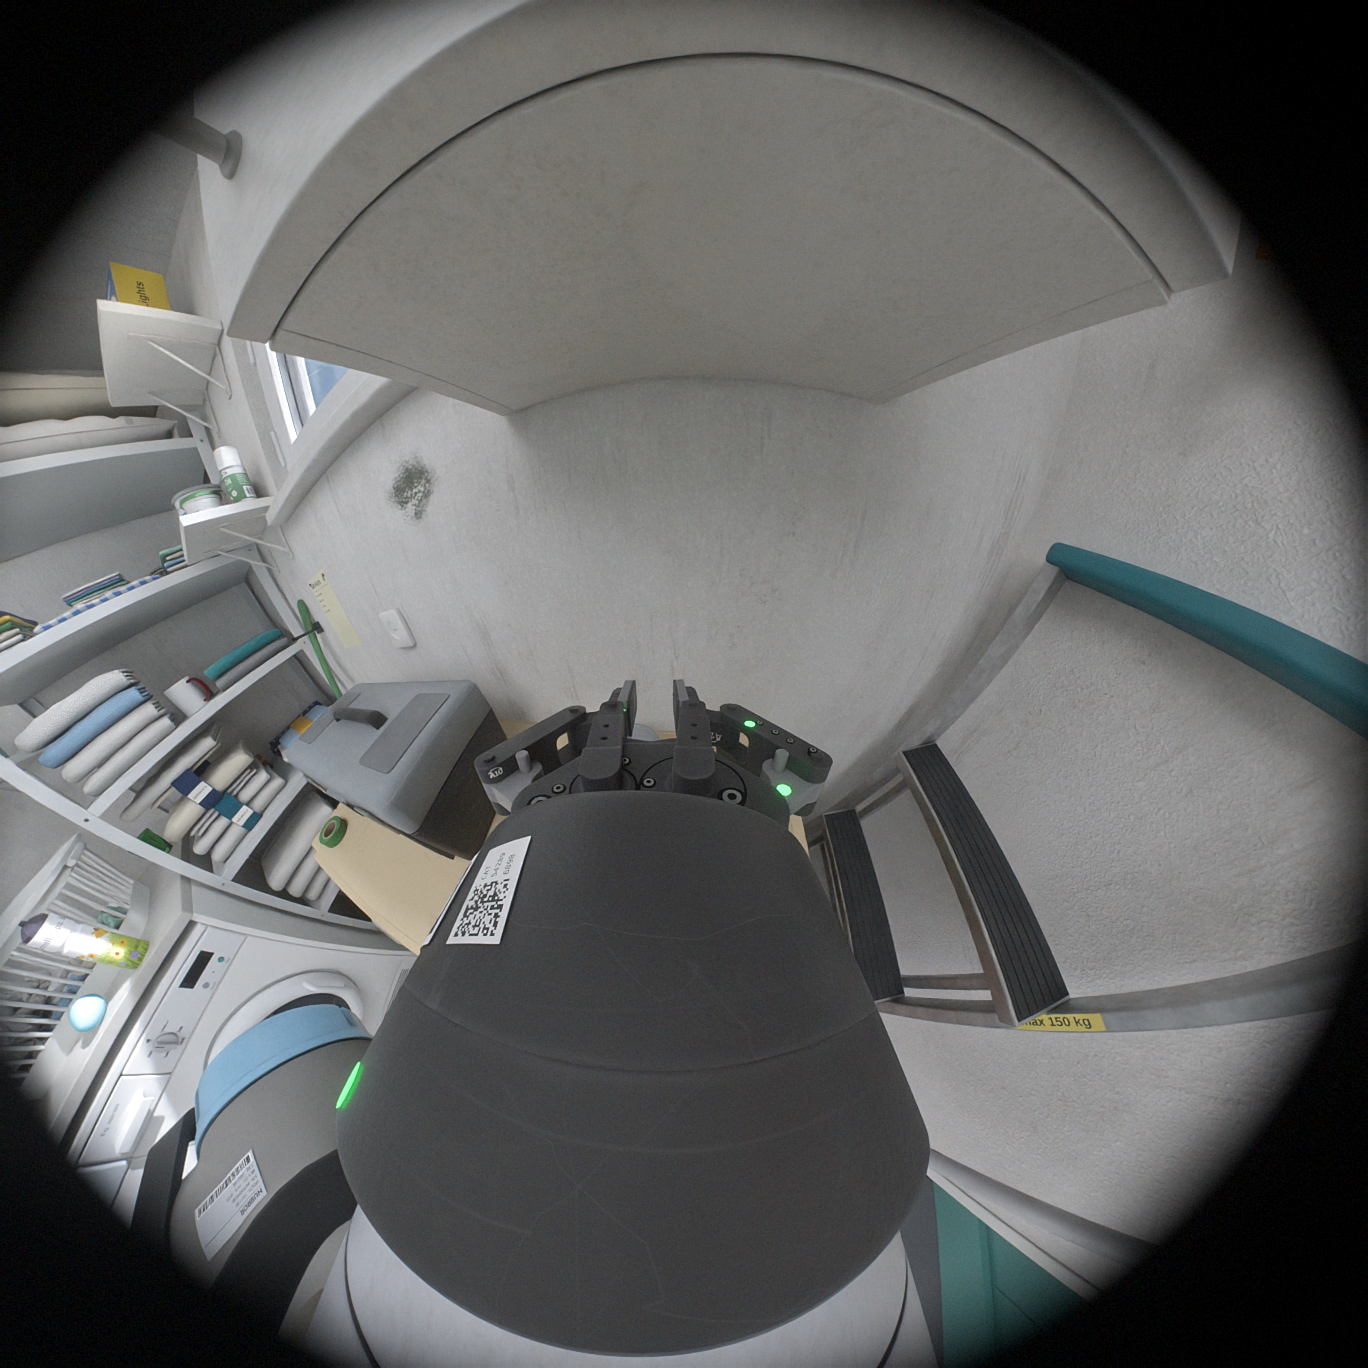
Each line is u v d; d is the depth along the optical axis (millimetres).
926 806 218
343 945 261
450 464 187
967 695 210
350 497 189
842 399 121
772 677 346
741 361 104
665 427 171
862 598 250
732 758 111
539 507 229
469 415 152
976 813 168
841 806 433
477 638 356
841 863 347
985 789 198
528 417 163
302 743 187
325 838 204
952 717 238
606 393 150
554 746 100
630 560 266
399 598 312
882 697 341
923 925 222
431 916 182
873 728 390
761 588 268
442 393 88
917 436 118
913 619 248
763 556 244
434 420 148
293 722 429
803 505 200
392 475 182
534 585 293
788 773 80
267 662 275
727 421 160
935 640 257
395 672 444
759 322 62
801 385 121
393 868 218
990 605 197
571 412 162
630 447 186
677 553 255
